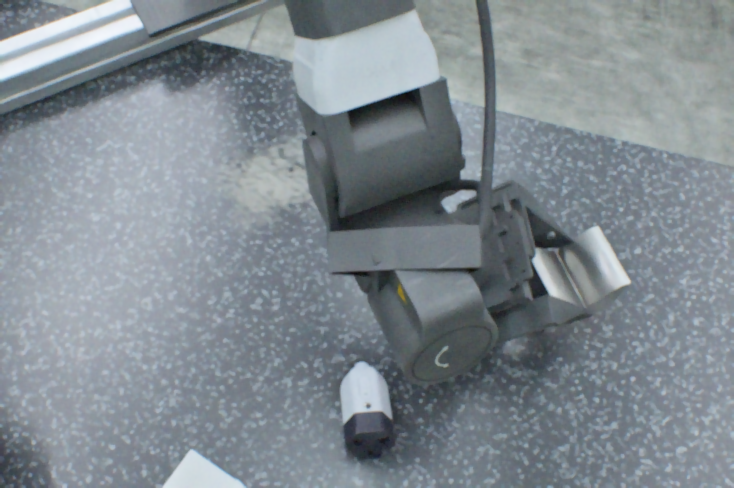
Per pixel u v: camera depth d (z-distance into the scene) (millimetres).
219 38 1802
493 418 590
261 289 629
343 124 393
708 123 1742
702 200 678
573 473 574
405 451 577
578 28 1848
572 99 1759
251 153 684
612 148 698
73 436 575
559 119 1734
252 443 576
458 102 714
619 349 617
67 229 647
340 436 581
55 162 674
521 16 1858
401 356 432
